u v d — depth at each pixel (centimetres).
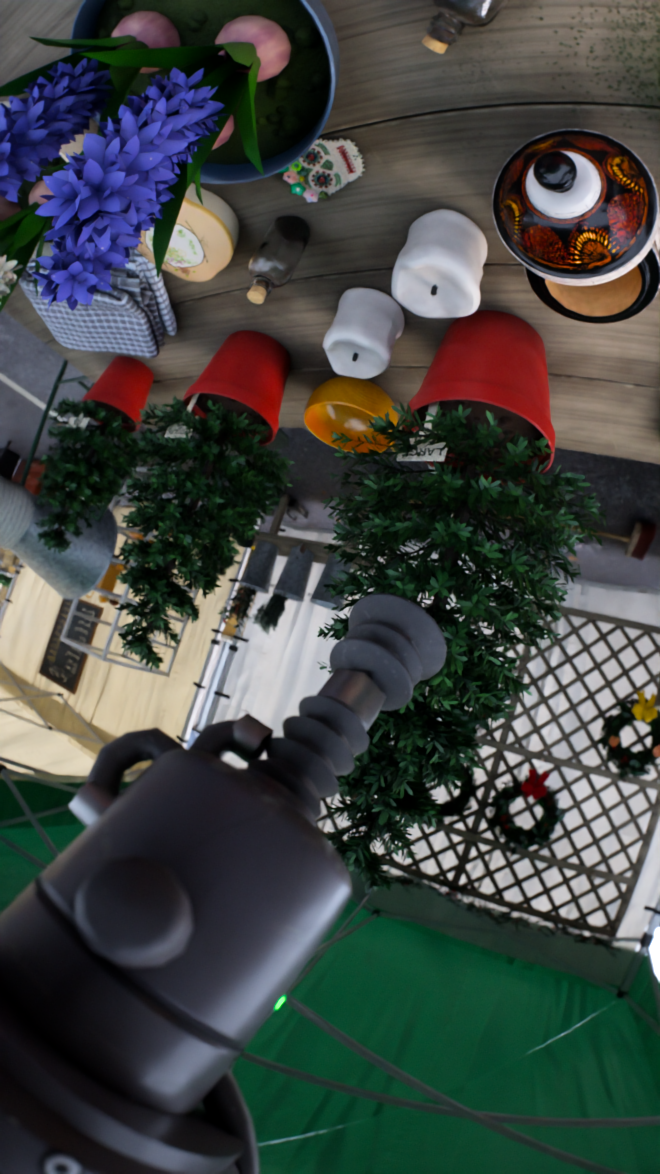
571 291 29.7
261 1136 108.0
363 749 9.0
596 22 11.7
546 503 40.0
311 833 6.0
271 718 300.1
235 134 23.2
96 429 70.5
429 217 31.3
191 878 5.1
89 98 14.5
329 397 55.2
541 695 224.9
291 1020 161.0
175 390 76.5
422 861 224.2
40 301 48.0
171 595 50.9
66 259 18.5
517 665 234.2
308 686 295.4
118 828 5.8
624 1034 130.4
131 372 68.6
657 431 45.6
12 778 203.2
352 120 25.3
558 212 20.8
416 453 39.7
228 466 49.6
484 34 15.6
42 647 421.9
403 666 9.4
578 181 19.0
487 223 30.9
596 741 205.3
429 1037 154.0
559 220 21.2
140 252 41.1
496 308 39.8
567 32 13.3
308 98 19.7
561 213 20.7
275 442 248.4
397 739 37.7
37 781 201.4
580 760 206.7
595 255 21.9
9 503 166.1
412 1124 108.2
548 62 15.9
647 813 193.2
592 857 198.8
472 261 30.9
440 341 47.4
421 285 33.5
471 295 31.8
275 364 56.0
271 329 54.5
